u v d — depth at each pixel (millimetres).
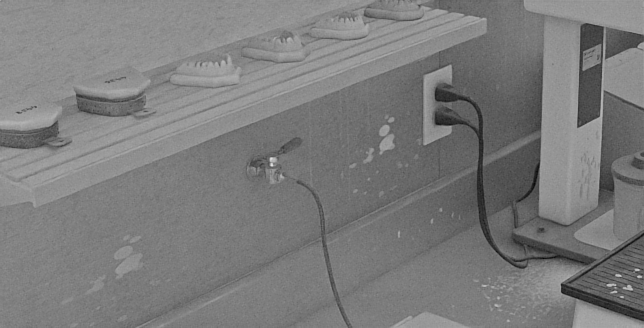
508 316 1970
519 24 2281
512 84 2305
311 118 1929
